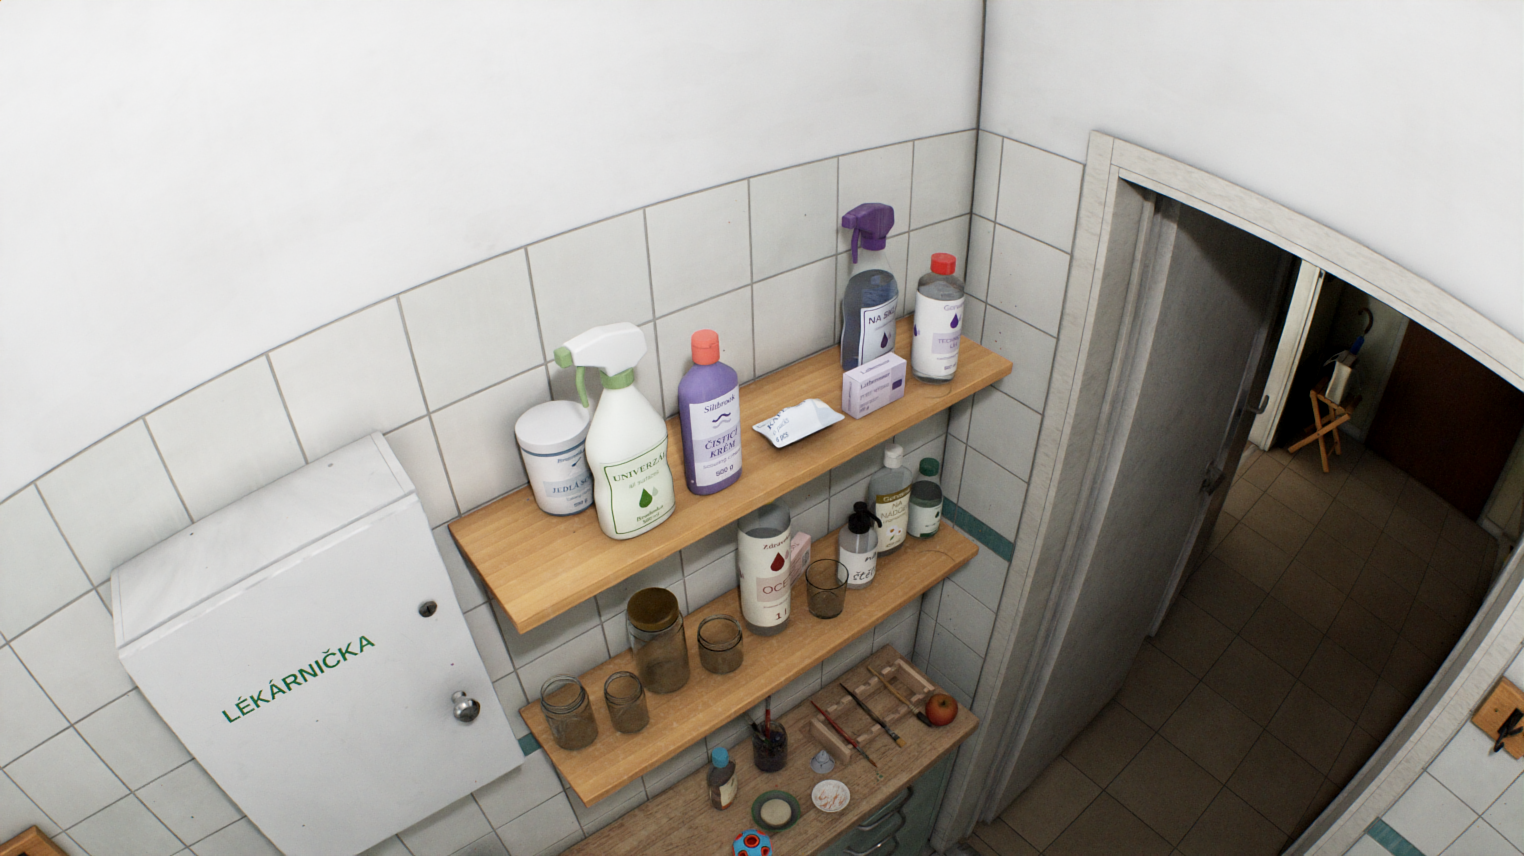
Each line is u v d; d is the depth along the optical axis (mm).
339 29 579
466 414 904
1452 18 511
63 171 460
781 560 1214
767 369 1182
